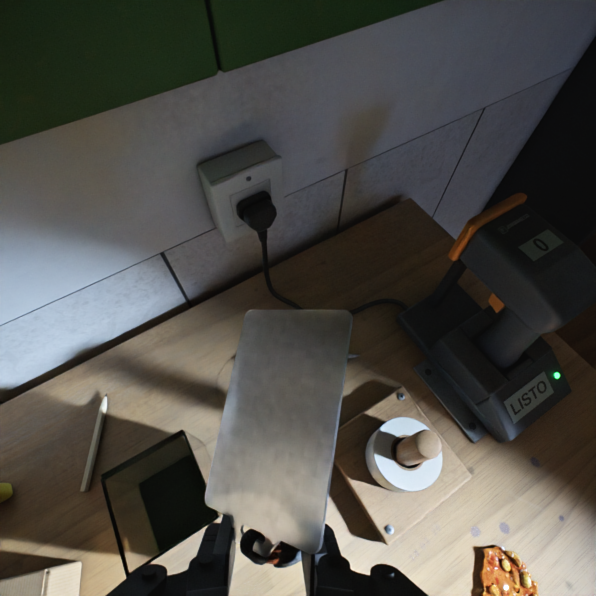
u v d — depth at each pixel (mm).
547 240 287
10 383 411
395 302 460
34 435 387
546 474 369
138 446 381
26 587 281
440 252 510
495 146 630
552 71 542
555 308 268
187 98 276
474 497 358
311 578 138
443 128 499
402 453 303
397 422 335
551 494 360
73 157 263
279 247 502
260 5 247
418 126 464
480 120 536
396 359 430
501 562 328
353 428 375
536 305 279
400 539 341
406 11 314
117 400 405
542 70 525
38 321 364
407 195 591
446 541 340
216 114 299
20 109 218
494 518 349
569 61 547
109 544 338
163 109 272
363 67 345
